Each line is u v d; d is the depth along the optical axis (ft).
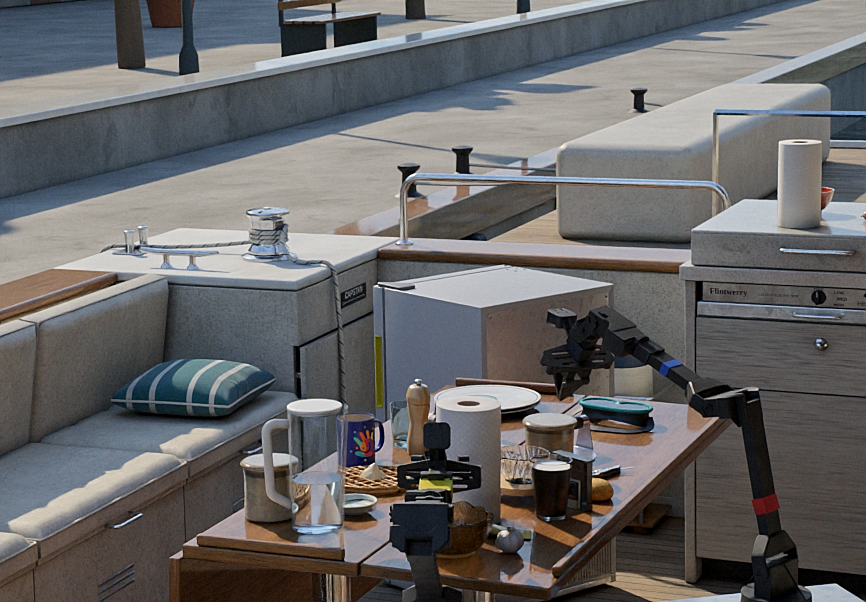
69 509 17.227
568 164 29.754
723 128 31.152
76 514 17.203
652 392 21.354
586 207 29.757
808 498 19.290
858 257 18.715
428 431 12.581
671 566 20.357
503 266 20.365
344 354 21.916
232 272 21.448
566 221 29.904
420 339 19.071
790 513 19.378
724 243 19.151
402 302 19.208
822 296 18.911
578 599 19.464
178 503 18.835
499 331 18.536
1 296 20.435
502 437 15.761
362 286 22.422
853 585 19.505
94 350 20.133
